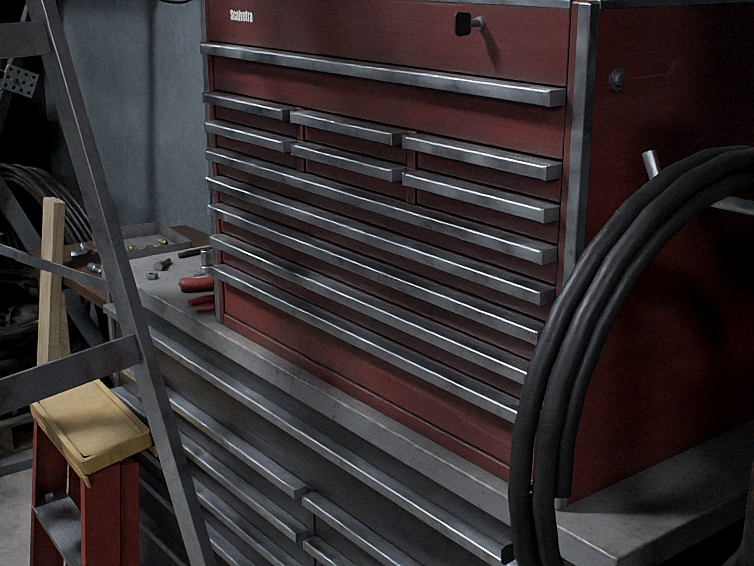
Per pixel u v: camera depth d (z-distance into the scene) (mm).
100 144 4253
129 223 4165
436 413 1363
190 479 1562
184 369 1939
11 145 4698
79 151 1449
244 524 1838
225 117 1667
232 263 1742
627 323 1195
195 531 1567
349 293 1446
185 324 1876
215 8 1620
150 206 3970
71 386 1422
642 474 1288
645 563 1145
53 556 2394
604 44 1053
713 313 1302
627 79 1088
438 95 1239
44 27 1407
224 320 1800
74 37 4263
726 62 1188
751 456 1332
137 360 1506
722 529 1242
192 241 3477
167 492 2108
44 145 4762
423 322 1332
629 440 1258
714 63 1175
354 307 1428
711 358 1326
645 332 1222
